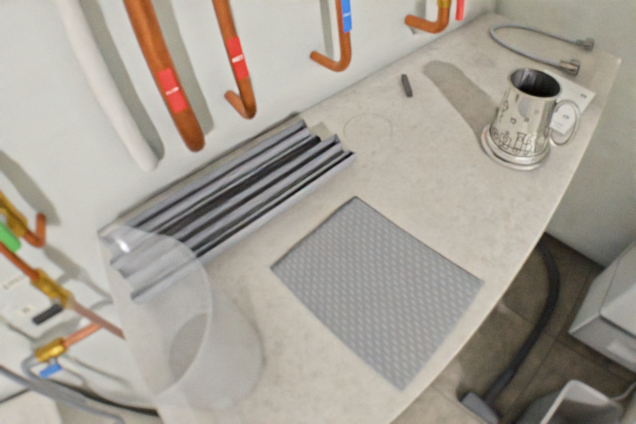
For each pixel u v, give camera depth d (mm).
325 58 412
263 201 318
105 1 226
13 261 166
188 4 288
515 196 322
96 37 232
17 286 203
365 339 213
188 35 301
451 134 410
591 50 579
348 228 301
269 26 369
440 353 202
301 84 443
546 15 704
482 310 227
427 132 416
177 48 298
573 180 833
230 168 351
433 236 292
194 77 325
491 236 286
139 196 321
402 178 355
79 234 270
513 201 317
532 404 529
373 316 229
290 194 342
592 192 795
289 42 399
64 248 257
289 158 358
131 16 190
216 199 335
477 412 542
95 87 211
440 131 416
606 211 776
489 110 446
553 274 839
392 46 554
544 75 345
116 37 247
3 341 169
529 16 740
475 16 734
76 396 235
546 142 350
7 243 146
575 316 731
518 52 580
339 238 292
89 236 282
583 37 655
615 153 698
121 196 303
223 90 358
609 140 700
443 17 483
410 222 307
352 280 257
